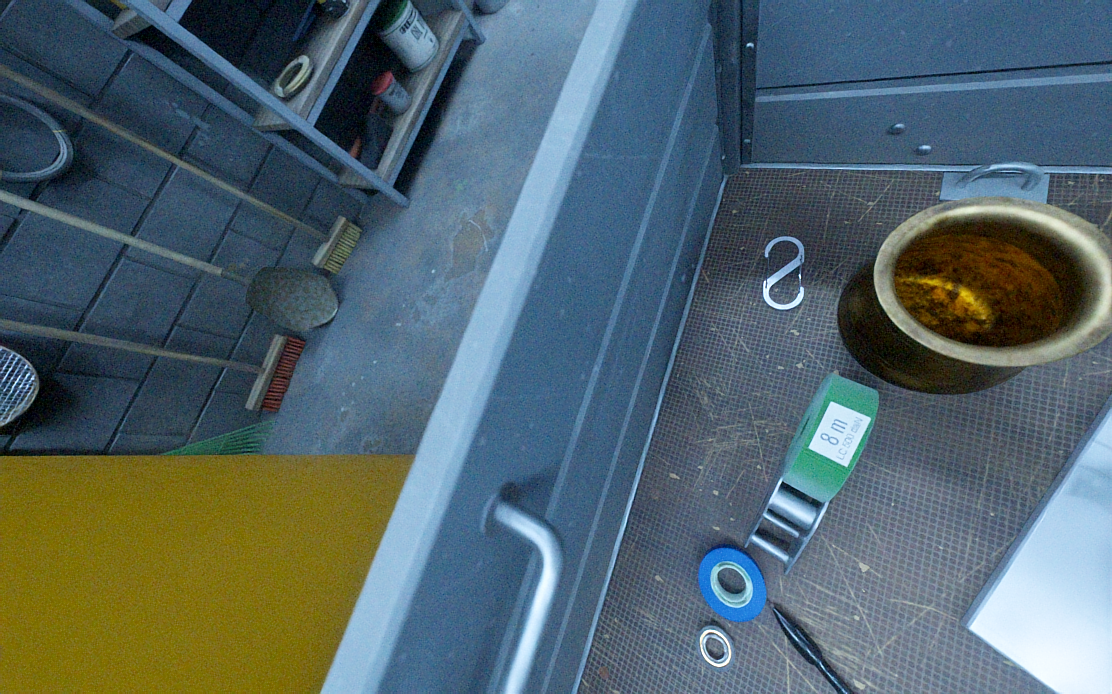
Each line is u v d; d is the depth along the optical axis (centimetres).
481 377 15.5
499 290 16.5
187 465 65.8
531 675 15.2
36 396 112.5
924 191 39.1
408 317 145.4
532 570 23.3
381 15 155.4
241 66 135.4
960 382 28.6
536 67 160.3
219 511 58.1
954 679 28.4
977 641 28.5
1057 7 25.1
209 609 47.5
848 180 42.5
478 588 18.1
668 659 35.9
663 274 34.2
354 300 162.6
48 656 36.5
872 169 42.0
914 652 29.6
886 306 26.8
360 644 14.0
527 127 150.9
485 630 19.6
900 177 40.4
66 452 119.5
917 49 30.1
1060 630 26.4
